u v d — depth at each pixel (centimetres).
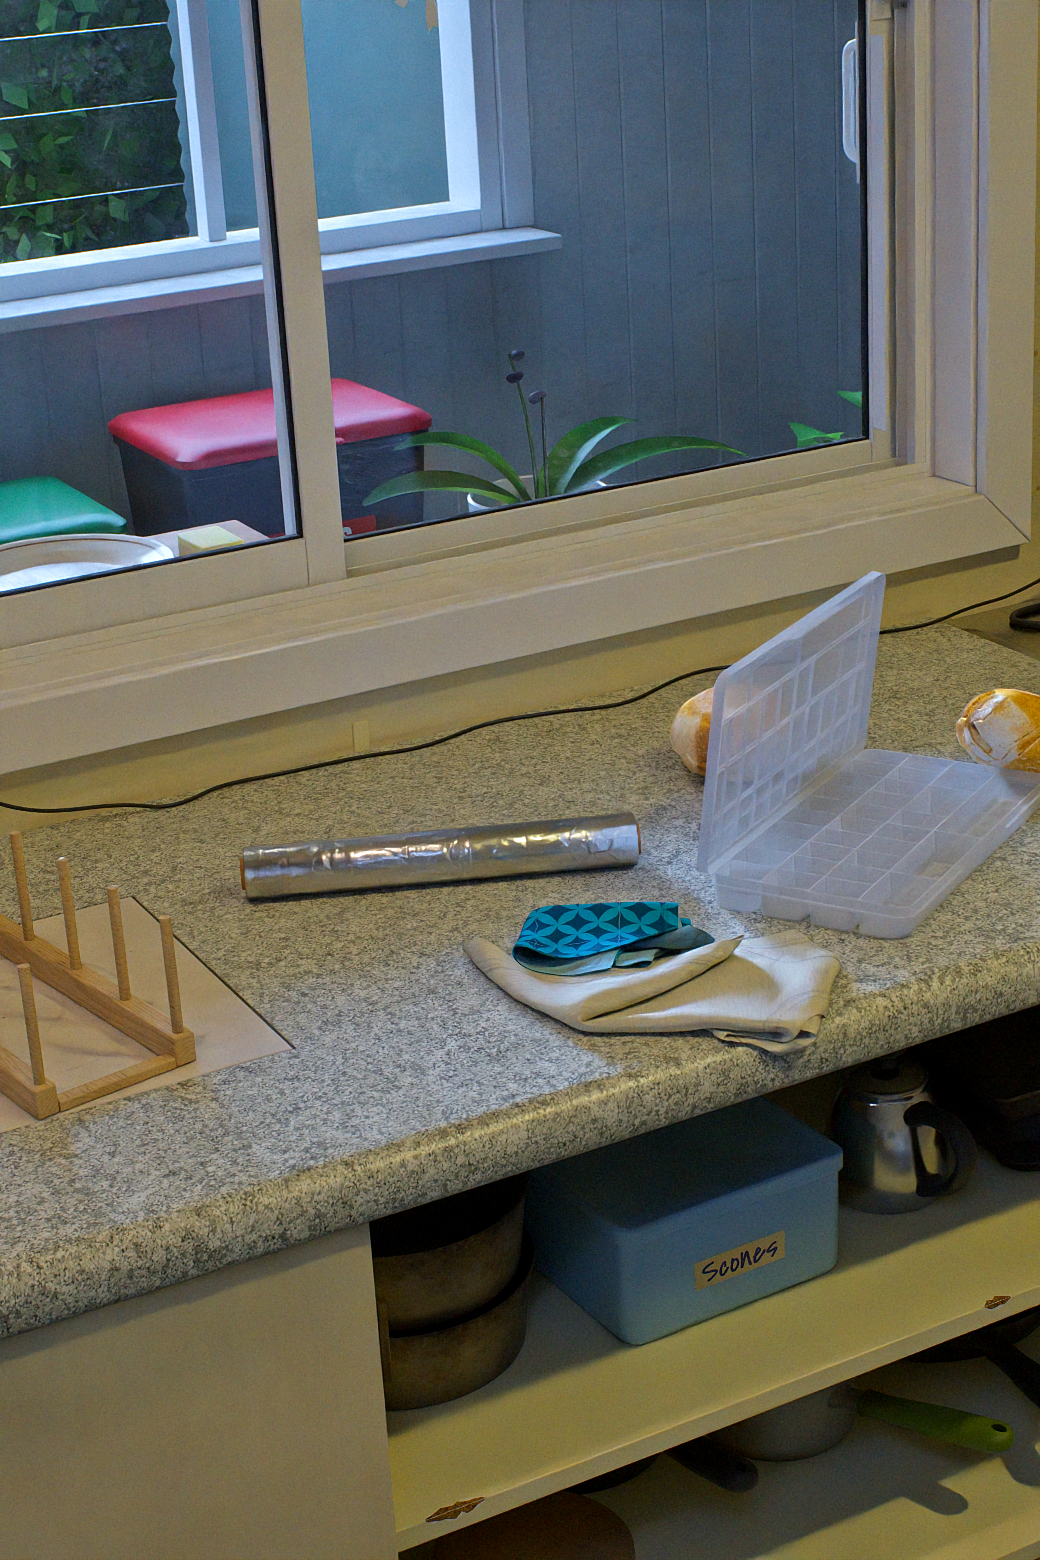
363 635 220.4
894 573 248.5
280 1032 175.2
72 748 210.5
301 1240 157.2
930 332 248.8
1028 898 188.9
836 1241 197.8
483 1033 173.5
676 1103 168.2
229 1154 159.9
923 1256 200.2
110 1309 153.6
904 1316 192.6
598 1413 183.3
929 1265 198.9
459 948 186.2
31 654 214.0
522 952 184.4
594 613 231.0
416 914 192.2
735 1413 184.0
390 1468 167.6
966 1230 203.3
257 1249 155.8
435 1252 179.6
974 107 236.7
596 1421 182.5
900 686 233.1
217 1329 157.7
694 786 213.1
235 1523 162.8
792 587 240.8
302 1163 158.4
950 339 247.2
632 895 193.3
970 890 190.8
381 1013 177.1
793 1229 194.8
